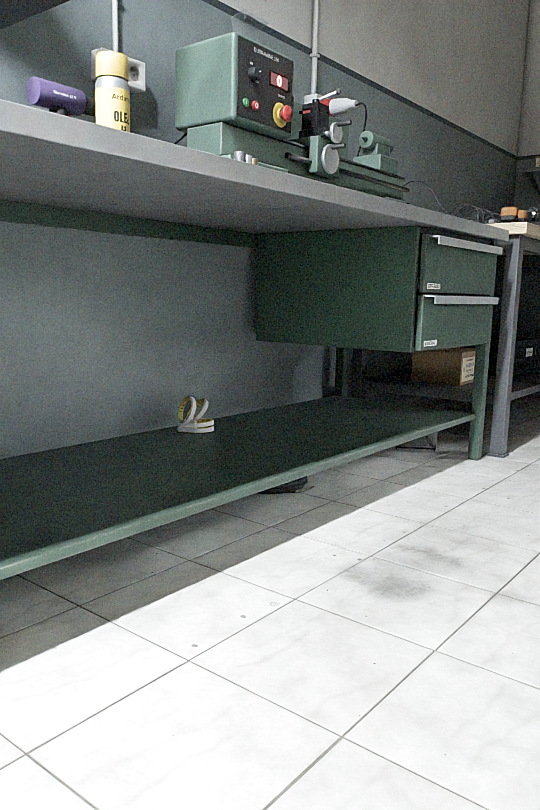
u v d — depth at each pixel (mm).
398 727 948
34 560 1068
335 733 934
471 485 2186
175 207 1656
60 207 1702
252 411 2435
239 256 2358
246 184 1284
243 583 1408
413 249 1951
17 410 1752
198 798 806
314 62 2529
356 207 1593
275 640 1179
